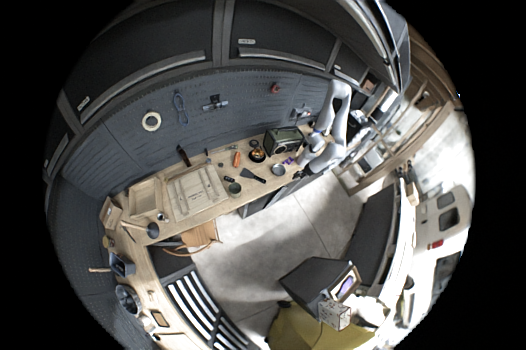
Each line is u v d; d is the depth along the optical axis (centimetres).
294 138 91.2
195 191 77.6
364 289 66.6
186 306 50.7
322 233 169.6
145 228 51.4
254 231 160.3
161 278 51.5
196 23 13.1
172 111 52.1
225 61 31.5
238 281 123.9
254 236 157.0
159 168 78.7
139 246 51.5
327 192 206.8
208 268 126.1
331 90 41.0
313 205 190.8
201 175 82.7
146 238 56.1
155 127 48.8
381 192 156.4
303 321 62.1
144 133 49.9
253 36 25.3
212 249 139.8
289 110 101.6
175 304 42.8
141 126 45.3
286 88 77.2
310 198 196.1
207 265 127.9
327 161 52.2
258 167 95.9
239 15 15.3
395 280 39.3
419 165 189.2
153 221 63.2
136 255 47.3
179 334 22.6
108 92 11.7
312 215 182.3
